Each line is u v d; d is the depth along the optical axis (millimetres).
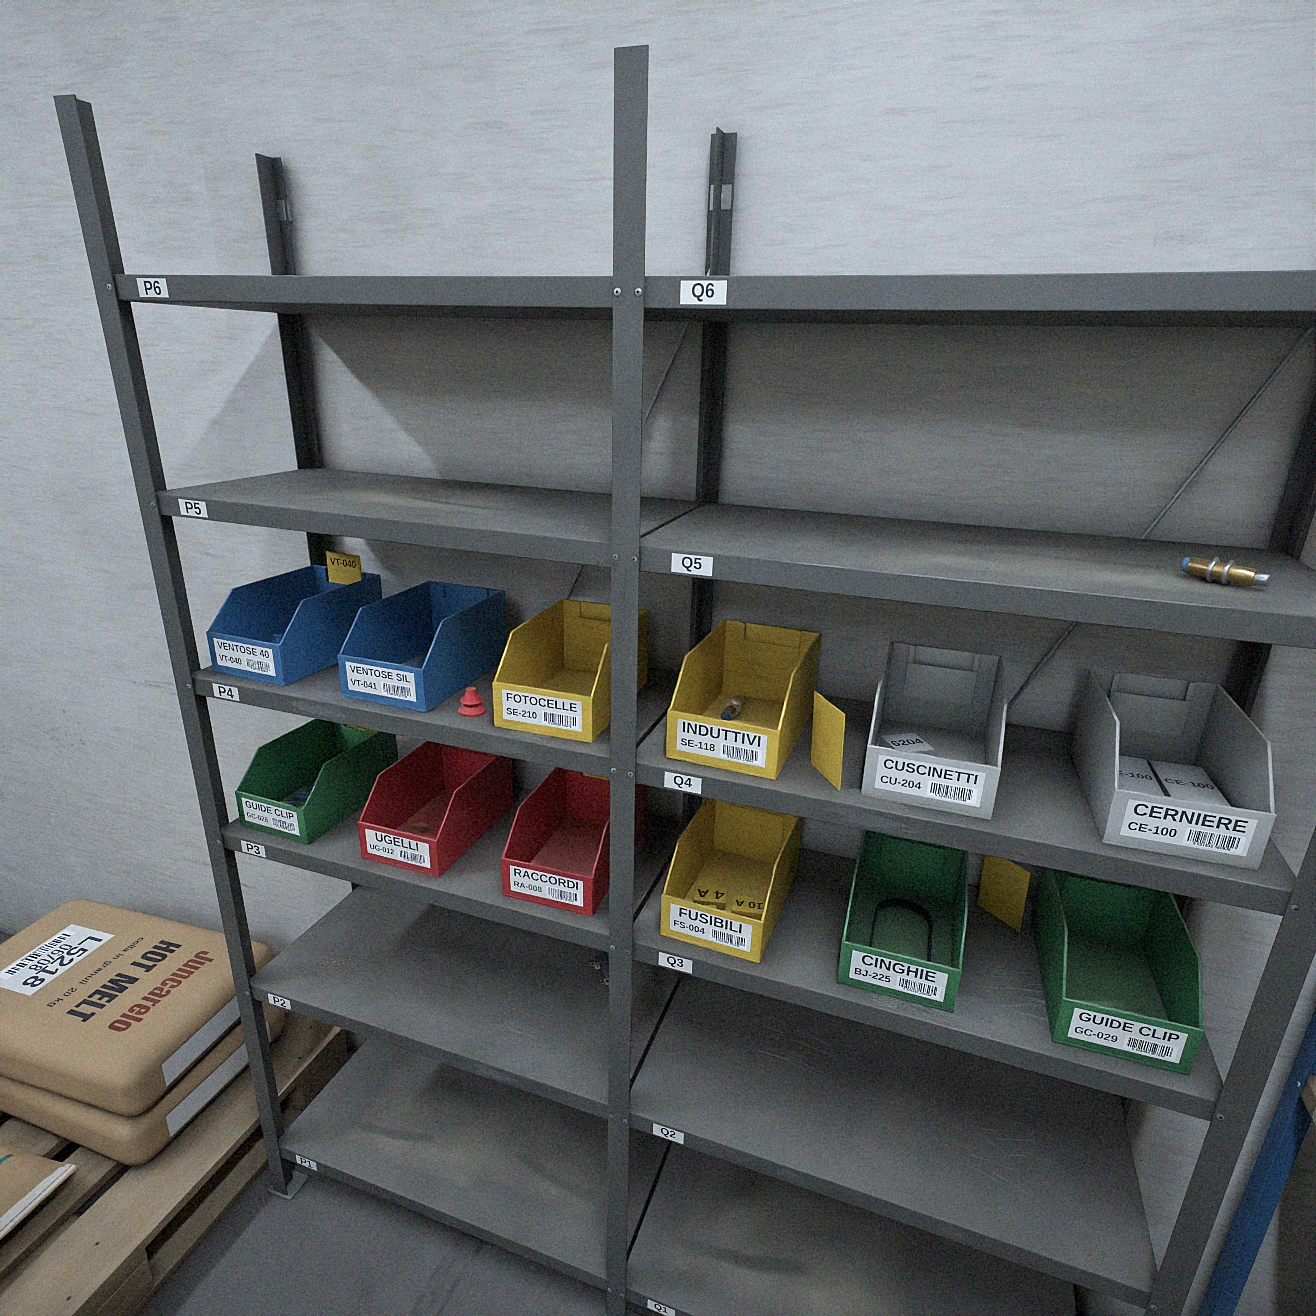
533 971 1569
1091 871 908
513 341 1301
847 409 1164
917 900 1270
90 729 1992
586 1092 1318
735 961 1137
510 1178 1610
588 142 1166
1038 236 1023
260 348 1468
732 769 1050
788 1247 1502
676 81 1104
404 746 1664
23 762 2129
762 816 1321
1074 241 1012
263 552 1622
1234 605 785
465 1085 1808
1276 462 1016
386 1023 1441
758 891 1280
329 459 1496
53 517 1792
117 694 1915
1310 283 683
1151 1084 967
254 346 1471
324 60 1258
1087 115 969
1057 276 740
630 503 947
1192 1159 1365
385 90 1241
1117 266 1006
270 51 1283
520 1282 1565
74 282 1561
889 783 983
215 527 1644
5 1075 1628
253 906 2003
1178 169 958
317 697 1236
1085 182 990
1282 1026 889
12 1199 1480
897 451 1160
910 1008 1064
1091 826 950
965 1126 1280
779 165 1094
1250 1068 916
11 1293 1402
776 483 1233
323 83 1270
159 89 1369
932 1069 1380
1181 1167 1377
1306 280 684
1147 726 1078
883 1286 1445
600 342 1254
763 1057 1392
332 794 1410
